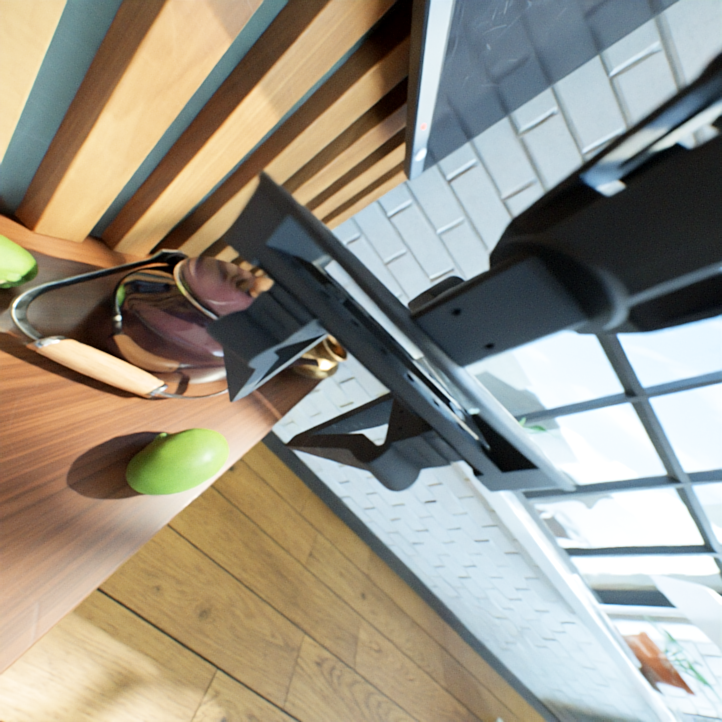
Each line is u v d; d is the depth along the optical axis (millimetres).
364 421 102
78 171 167
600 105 322
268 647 474
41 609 103
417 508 755
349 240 468
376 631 702
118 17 122
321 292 56
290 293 53
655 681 615
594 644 865
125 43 126
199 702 366
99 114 144
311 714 467
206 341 178
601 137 334
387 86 206
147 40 124
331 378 617
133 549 136
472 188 389
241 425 251
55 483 127
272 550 595
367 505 809
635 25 198
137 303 154
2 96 121
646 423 580
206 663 395
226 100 171
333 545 764
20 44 109
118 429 163
